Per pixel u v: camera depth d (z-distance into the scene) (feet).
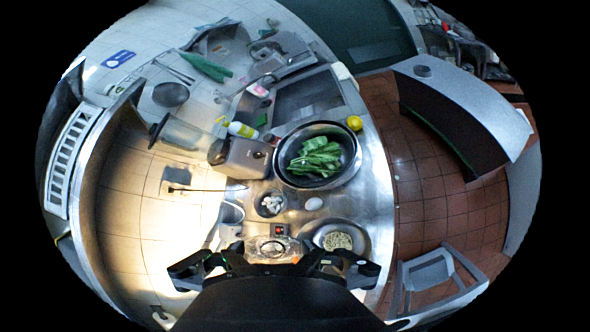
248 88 2.695
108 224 0.722
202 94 2.142
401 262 2.088
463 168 2.145
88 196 0.487
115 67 0.653
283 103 2.966
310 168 1.438
